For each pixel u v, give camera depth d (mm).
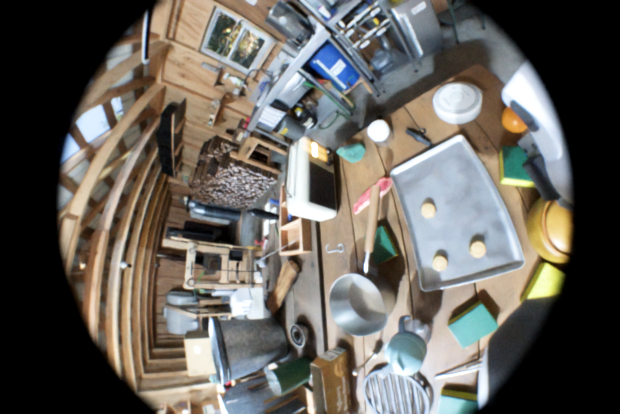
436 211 274
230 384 1362
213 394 1352
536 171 63
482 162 210
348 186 484
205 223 4865
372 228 284
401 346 170
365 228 407
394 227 346
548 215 82
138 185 1584
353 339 336
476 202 212
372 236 284
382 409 188
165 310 2580
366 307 336
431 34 673
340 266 438
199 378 1639
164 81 1173
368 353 292
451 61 755
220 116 1935
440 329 203
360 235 413
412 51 867
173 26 677
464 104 217
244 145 1854
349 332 276
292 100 1404
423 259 274
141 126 1479
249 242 3125
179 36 803
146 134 1392
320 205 419
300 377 356
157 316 2688
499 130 179
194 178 2371
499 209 175
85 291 500
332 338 384
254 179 2576
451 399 111
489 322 132
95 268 657
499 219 173
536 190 122
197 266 4195
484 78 190
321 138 1954
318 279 528
